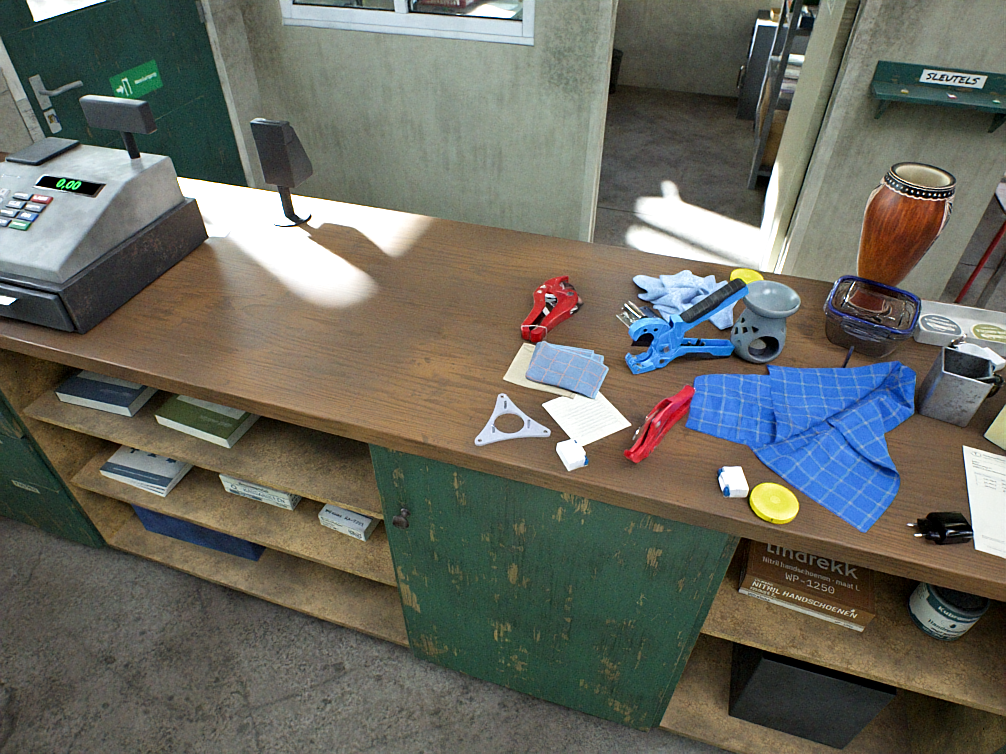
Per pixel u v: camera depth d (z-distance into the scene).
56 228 1.215
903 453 1.013
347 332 1.245
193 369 1.163
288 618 1.811
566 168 2.835
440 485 1.120
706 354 1.168
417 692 1.659
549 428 1.055
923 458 1.005
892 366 1.112
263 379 1.143
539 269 1.414
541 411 1.084
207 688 1.663
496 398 1.108
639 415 1.077
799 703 1.381
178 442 1.448
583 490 0.986
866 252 1.213
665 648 1.233
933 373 1.064
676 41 4.960
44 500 1.758
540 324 1.222
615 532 1.052
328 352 1.200
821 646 1.177
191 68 2.635
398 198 3.207
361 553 1.533
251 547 1.780
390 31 2.699
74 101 2.174
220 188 1.715
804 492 0.954
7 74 1.938
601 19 2.410
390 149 3.046
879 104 2.293
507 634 1.396
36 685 1.662
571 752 1.552
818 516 0.923
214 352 1.200
